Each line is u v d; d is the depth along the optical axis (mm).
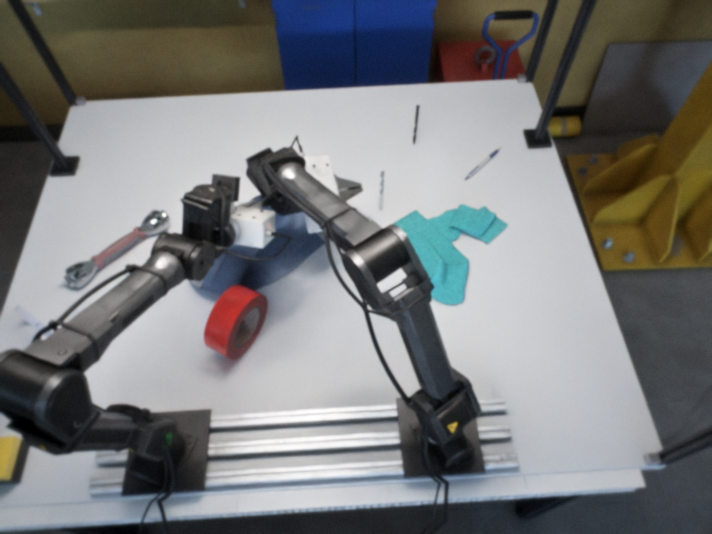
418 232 1180
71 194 1272
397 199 1246
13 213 2294
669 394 1821
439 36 2126
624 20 2092
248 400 995
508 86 1451
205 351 1049
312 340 1058
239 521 1633
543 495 938
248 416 959
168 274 723
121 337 1069
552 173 1281
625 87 2320
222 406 990
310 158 989
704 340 1925
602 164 2357
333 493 909
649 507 1634
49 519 895
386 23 1658
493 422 965
